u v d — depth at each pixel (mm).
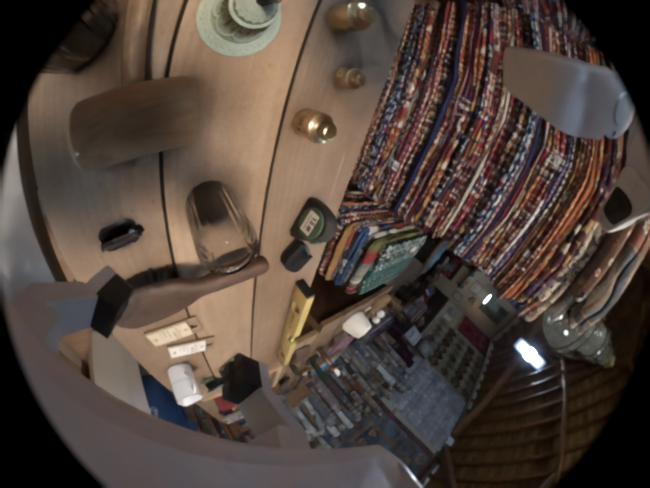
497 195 584
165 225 213
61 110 59
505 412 2852
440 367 4968
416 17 569
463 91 568
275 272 410
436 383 4496
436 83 633
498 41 383
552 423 1458
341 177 361
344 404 3064
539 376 2927
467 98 564
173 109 108
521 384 3263
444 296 7846
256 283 393
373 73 255
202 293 253
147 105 94
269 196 293
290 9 138
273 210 314
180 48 111
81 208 122
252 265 285
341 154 327
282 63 182
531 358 3539
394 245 1002
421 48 631
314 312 1107
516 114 459
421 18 563
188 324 326
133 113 89
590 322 319
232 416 938
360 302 1239
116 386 693
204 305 335
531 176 487
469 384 4561
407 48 675
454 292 7573
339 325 1211
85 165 82
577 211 367
